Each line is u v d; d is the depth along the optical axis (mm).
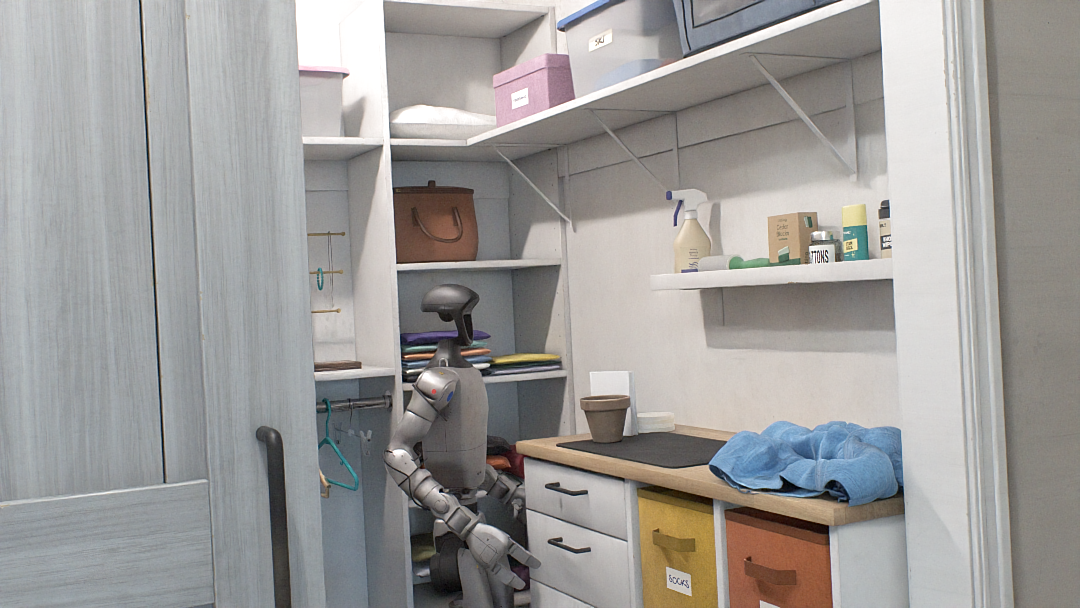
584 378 3316
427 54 3568
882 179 2210
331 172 3402
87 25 1091
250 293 1138
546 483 2598
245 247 1136
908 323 1744
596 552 2403
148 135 1115
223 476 1122
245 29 1141
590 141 3182
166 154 1121
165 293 1118
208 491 1116
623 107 2699
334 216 3423
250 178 1140
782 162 2475
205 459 1128
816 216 2331
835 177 2328
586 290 3281
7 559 1035
